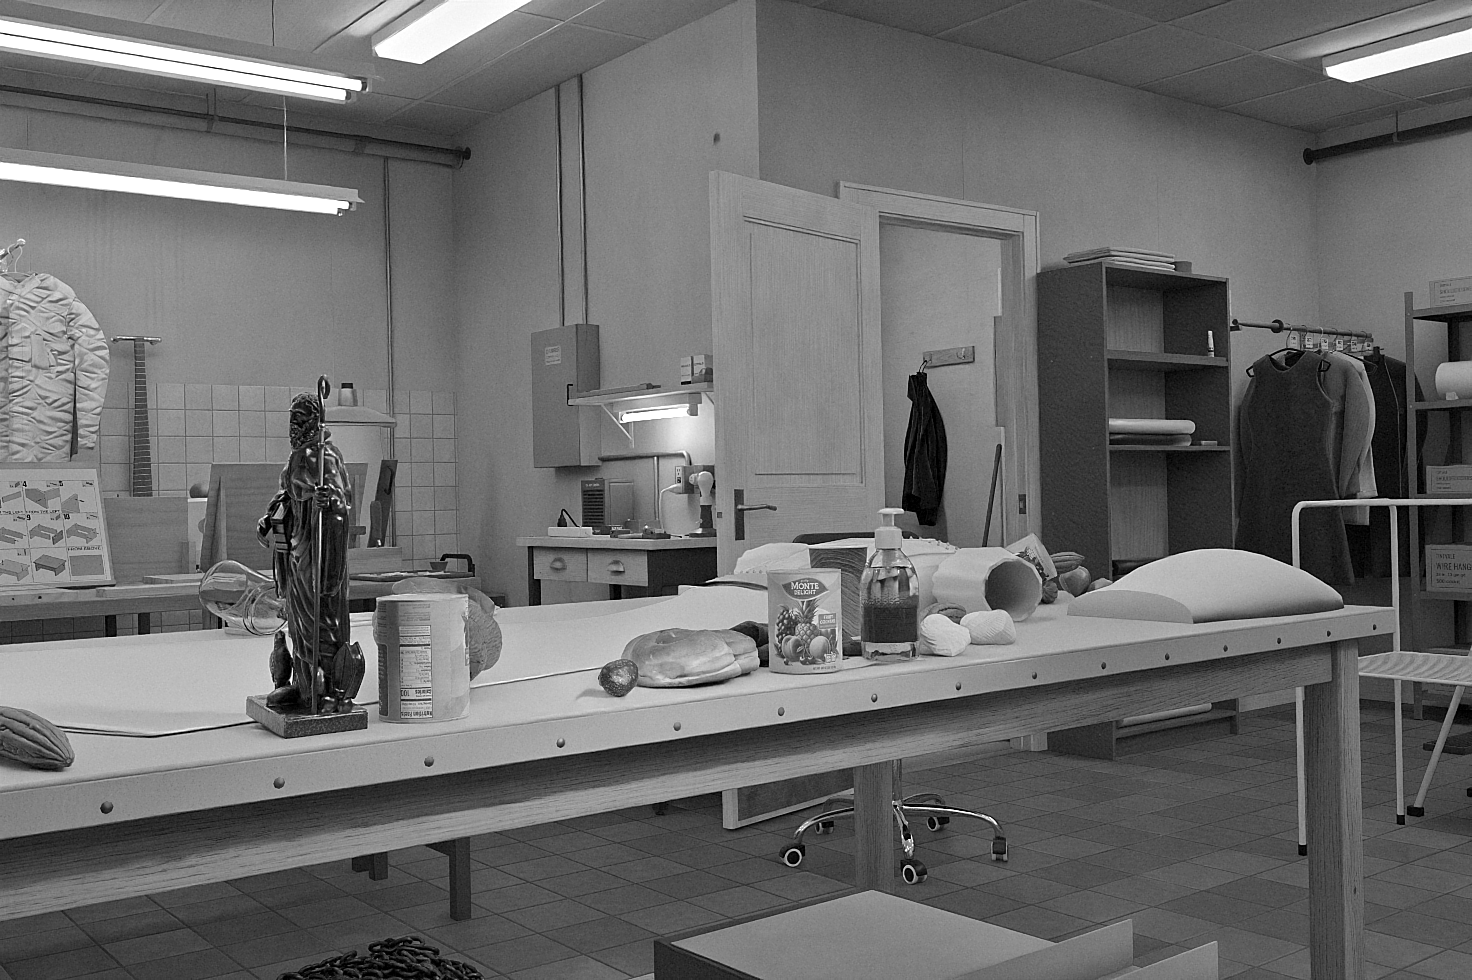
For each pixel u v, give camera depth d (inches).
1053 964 82.87
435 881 154.37
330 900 147.87
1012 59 223.23
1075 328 218.61
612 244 220.71
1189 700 71.74
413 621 46.13
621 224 218.62
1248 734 234.04
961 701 61.71
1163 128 246.79
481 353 255.24
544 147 236.61
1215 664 73.14
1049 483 223.09
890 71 207.04
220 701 51.16
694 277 203.85
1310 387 241.49
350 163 251.45
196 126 231.52
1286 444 244.26
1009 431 225.42
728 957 90.73
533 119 239.34
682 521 207.10
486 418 254.12
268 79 154.13
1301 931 130.75
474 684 55.03
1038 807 183.86
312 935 136.15
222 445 236.84
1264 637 72.77
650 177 212.23
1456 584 239.97
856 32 203.06
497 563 251.71
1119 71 232.44
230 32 203.85
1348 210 271.33
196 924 140.40
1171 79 237.66
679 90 206.05
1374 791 189.03
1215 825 172.10
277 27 202.15
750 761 54.60
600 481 210.11
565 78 229.69
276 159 243.38
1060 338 220.94
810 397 187.63
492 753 45.93
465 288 259.74
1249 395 255.17
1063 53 222.15
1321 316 275.99
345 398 230.04
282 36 206.08
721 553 174.34
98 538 136.52
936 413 296.25
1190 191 251.30
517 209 244.11
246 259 239.98
